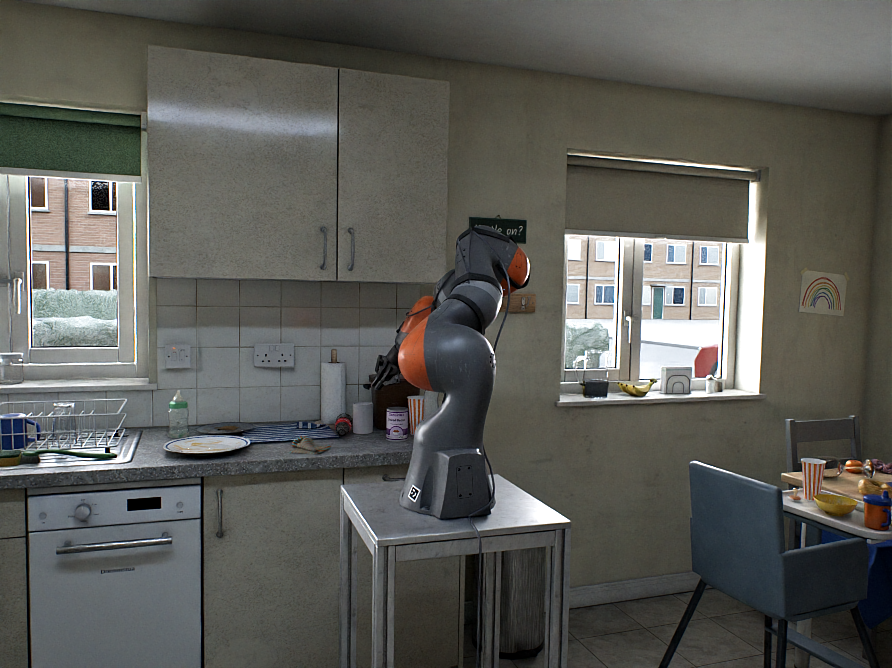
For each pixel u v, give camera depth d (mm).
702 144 3302
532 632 2785
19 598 1963
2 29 2358
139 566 2048
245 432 2487
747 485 2011
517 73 2974
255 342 2686
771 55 2764
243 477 2142
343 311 2789
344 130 2422
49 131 2503
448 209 2912
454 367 1666
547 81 3021
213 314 2629
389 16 2444
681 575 3405
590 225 3239
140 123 2565
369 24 2520
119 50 2476
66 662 2000
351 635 1911
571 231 3200
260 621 2187
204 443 2298
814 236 3558
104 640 2030
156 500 2047
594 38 2617
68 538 1981
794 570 1954
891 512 2259
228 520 2136
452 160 2904
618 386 3435
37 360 2609
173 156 2250
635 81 3129
